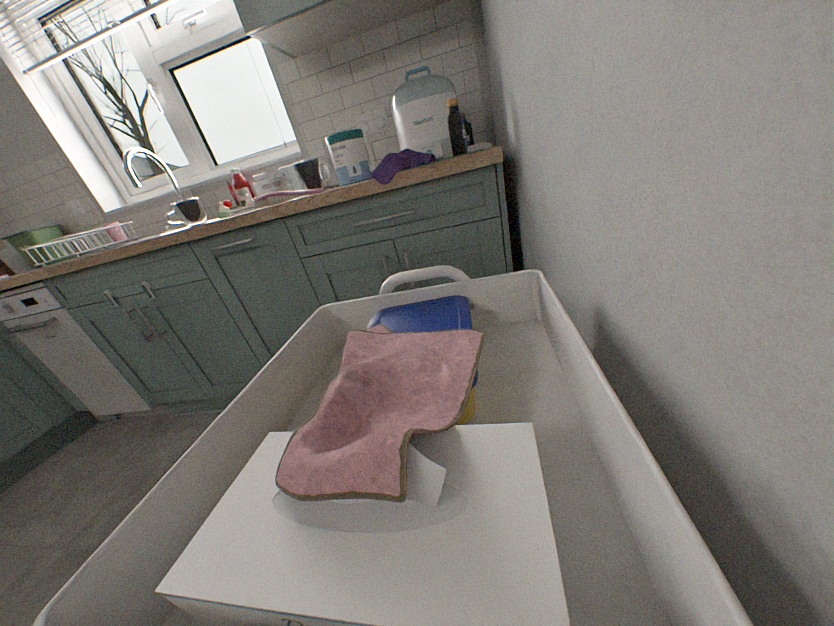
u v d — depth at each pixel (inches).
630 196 10.17
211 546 7.57
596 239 13.73
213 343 51.92
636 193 9.76
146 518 8.76
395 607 5.67
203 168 65.95
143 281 46.71
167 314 49.97
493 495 7.09
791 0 4.45
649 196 9.06
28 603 36.97
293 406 15.76
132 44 56.44
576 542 8.25
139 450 59.16
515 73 26.44
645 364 10.83
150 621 8.46
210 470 10.89
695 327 7.84
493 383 14.51
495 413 12.88
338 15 39.91
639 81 8.66
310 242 40.62
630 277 11.02
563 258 19.84
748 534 6.93
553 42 15.43
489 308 18.50
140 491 49.52
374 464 7.06
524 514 6.57
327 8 37.63
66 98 62.06
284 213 37.55
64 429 66.26
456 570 5.97
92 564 7.46
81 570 7.28
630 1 8.46
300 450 8.28
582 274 16.44
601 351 15.20
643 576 7.31
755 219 5.67
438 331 14.79
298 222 39.13
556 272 22.35
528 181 28.03
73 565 40.30
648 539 7.04
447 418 9.65
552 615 5.09
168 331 51.42
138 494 49.03
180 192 58.55
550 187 20.47
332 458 7.47
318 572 6.50
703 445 8.17
